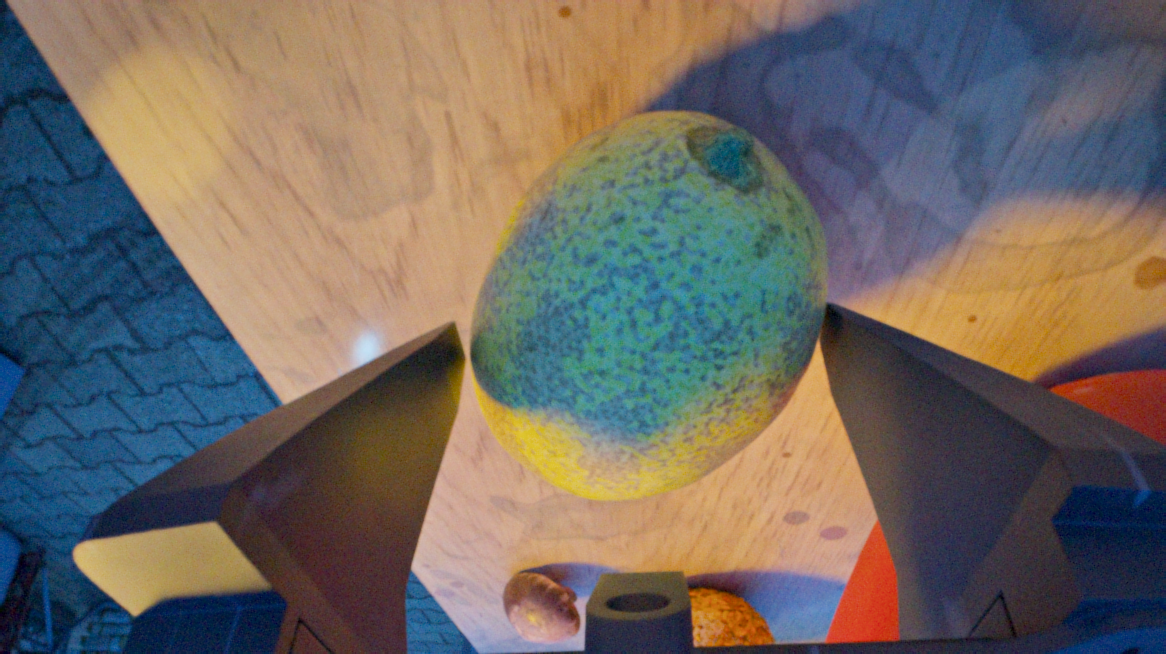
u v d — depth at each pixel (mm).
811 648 65
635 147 83
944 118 103
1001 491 71
